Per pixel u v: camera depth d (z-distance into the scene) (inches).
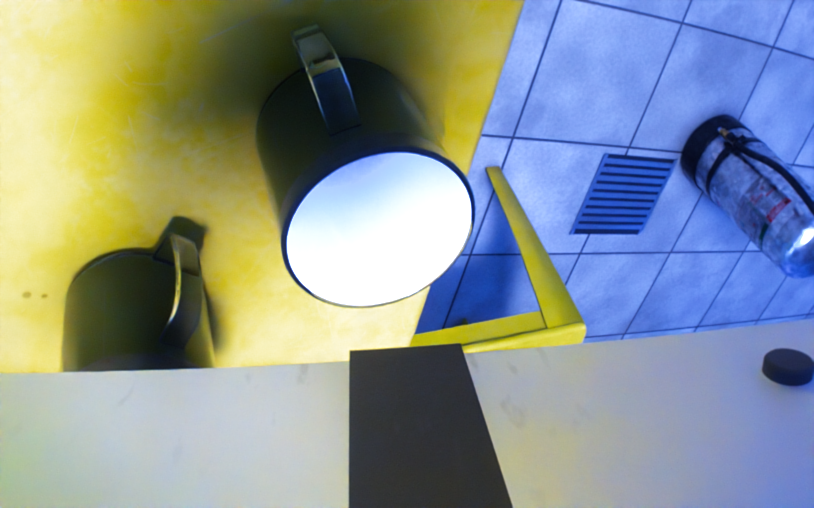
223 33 12.28
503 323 42.88
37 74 11.57
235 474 2.32
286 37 12.72
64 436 2.53
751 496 2.02
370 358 3.04
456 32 13.71
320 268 11.66
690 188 64.29
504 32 14.02
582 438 2.44
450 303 64.03
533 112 53.04
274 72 13.10
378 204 10.96
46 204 13.26
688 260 71.51
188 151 13.59
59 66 11.63
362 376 2.89
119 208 13.89
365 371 2.93
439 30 13.57
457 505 2.07
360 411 2.63
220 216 14.80
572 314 43.70
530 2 46.85
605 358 3.01
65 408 2.74
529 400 2.72
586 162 58.02
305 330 17.77
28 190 12.93
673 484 2.13
